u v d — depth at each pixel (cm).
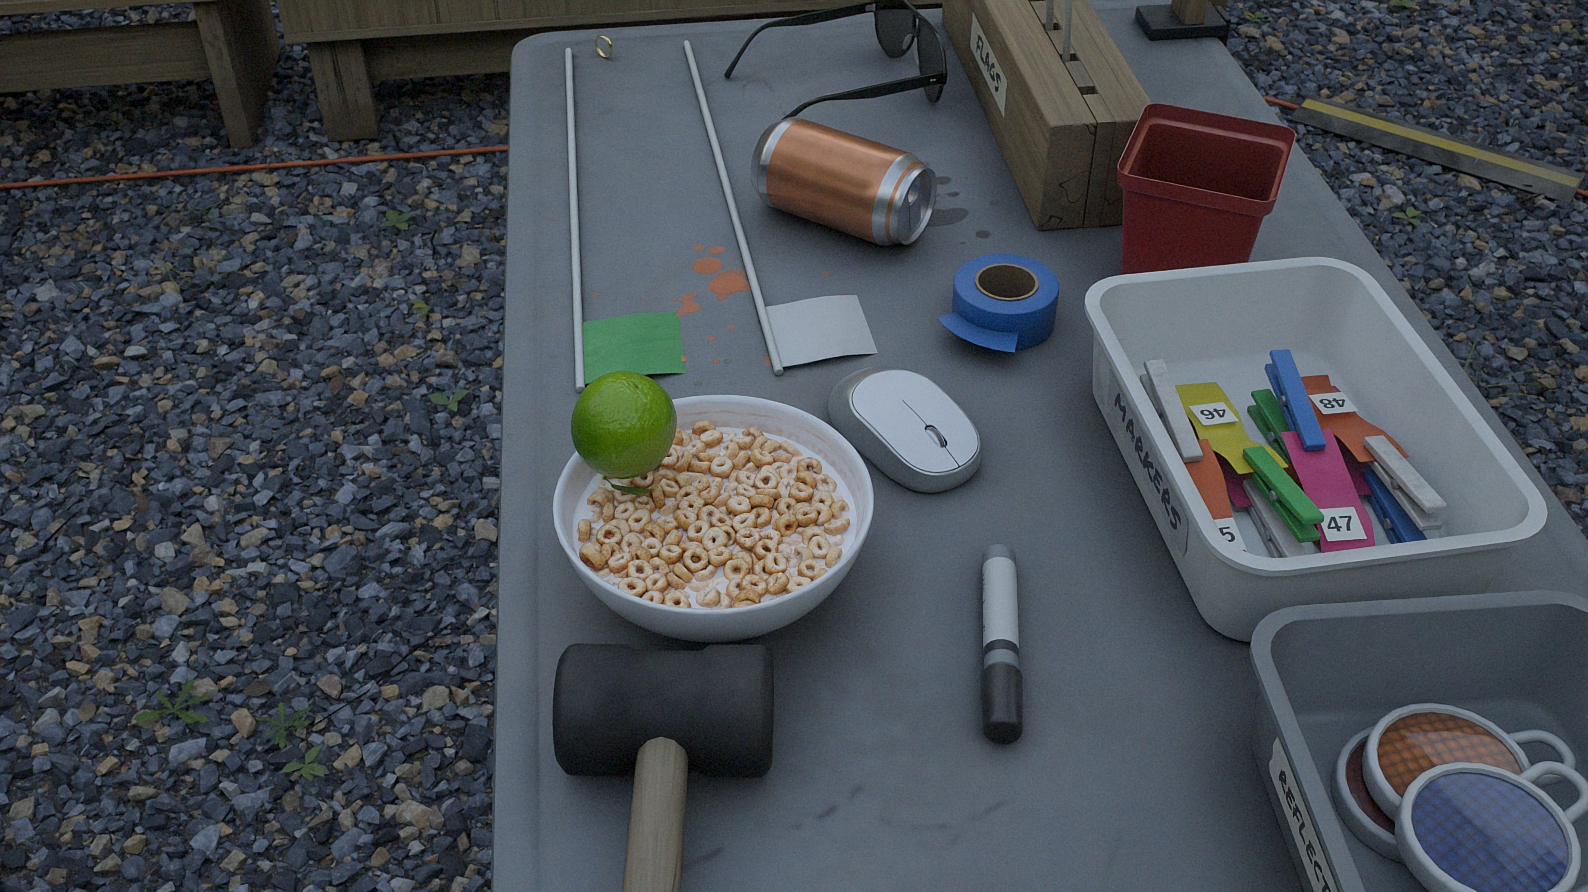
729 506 79.9
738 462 83.0
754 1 254.7
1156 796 72.3
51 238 243.9
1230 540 82.5
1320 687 74.2
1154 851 70.0
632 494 80.4
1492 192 252.8
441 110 274.3
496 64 263.4
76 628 180.5
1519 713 75.3
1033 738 74.9
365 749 165.9
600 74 126.7
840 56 129.0
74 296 231.7
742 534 78.5
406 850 157.0
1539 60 288.2
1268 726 70.4
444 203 250.9
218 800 161.4
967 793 72.5
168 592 183.6
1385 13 303.1
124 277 234.7
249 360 219.4
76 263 237.3
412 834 158.8
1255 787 72.7
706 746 69.7
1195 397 92.9
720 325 100.5
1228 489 86.6
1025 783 72.9
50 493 198.1
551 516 86.9
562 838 70.7
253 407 212.0
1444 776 68.1
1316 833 65.0
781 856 69.9
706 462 82.8
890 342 99.0
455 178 256.9
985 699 74.8
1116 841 70.4
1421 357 86.4
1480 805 66.7
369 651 177.8
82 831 158.8
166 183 255.3
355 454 203.0
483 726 169.2
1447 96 278.4
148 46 252.3
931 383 91.4
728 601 75.5
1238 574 75.6
